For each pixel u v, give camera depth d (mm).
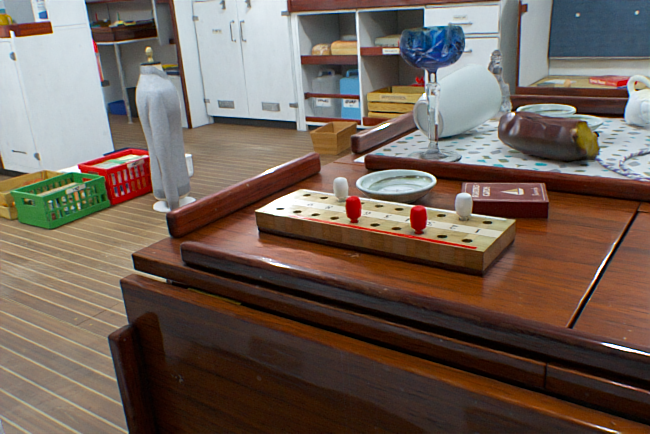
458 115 977
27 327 2064
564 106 1082
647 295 488
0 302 2258
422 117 1006
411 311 468
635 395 382
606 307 475
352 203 608
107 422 1561
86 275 2430
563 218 653
